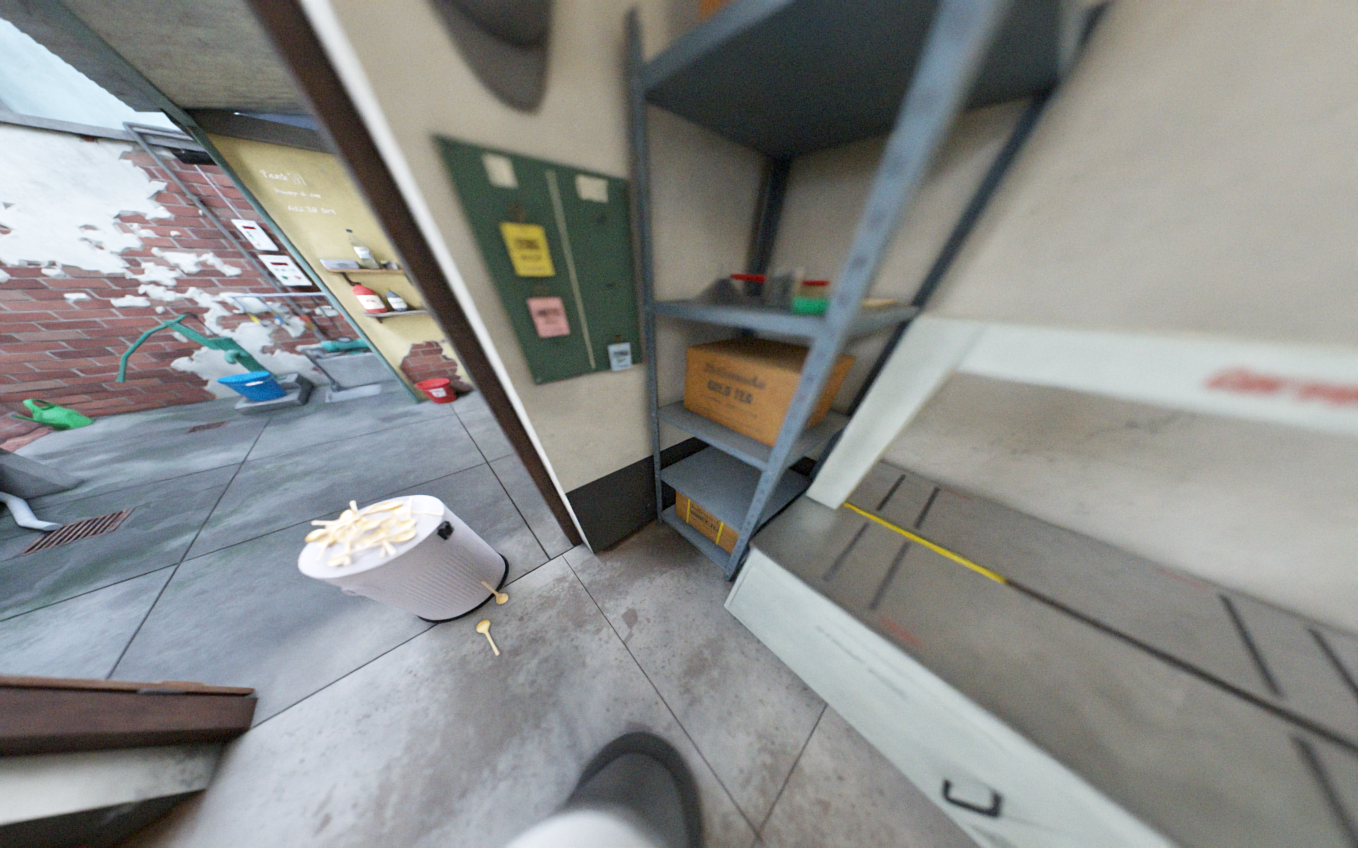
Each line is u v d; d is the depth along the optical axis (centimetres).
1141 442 52.5
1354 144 32.0
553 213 47.5
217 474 173.1
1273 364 24.6
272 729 77.2
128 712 61.6
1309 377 23.8
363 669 89.0
